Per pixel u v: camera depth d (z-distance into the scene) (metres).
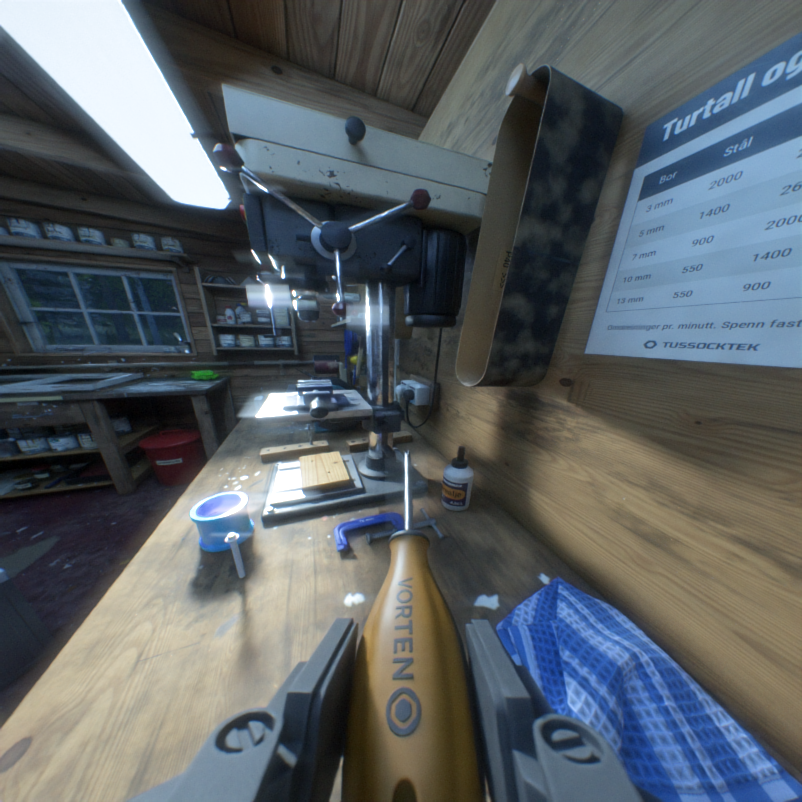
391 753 0.057
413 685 0.066
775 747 0.226
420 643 0.075
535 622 0.315
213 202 1.053
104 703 0.245
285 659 0.281
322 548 0.428
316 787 0.050
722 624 0.250
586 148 0.273
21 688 0.760
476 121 0.507
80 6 0.426
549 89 0.242
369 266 0.441
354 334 1.758
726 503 0.240
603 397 0.333
